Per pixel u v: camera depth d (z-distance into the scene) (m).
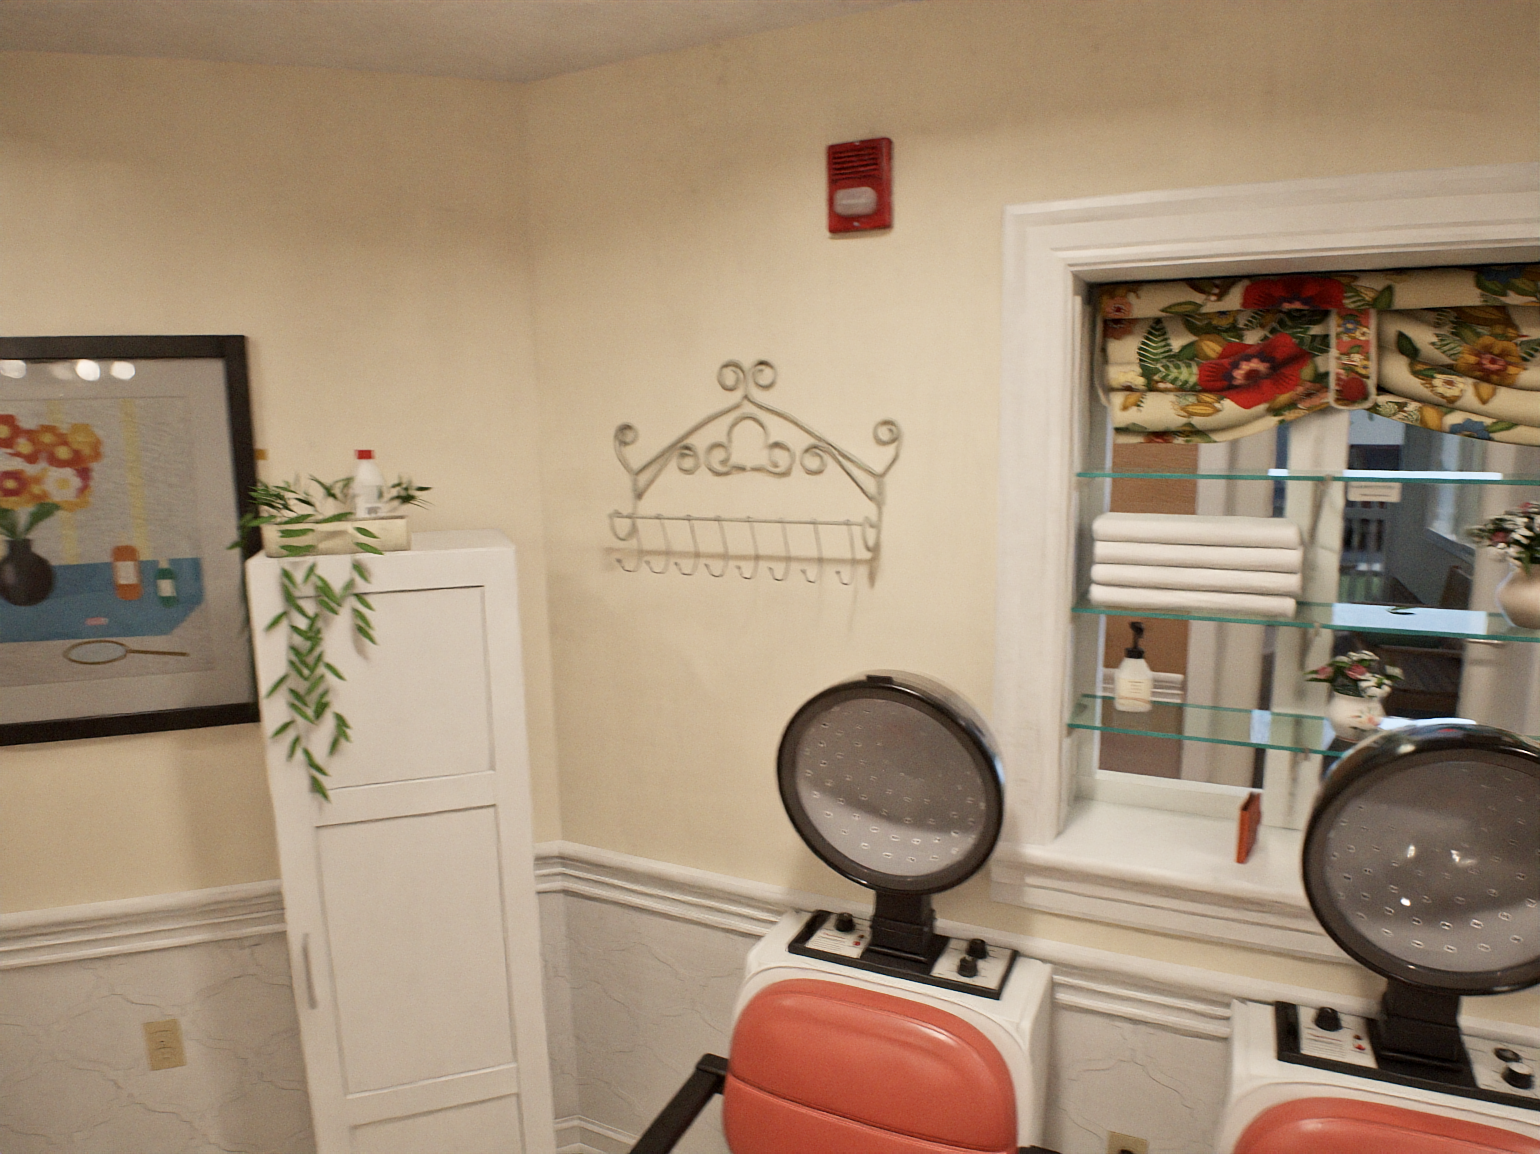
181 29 1.580
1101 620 1.834
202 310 1.786
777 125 1.707
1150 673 1.706
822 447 1.753
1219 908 1.564
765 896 1.933
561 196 1.923
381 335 1.901
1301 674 1.679
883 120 1.625
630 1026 2.175
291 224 1.816
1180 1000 1.625
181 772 1.891
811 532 1.800
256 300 1.815
